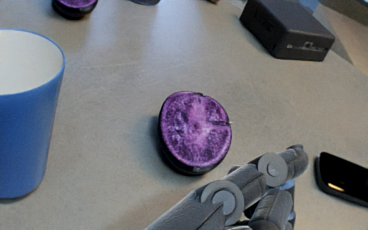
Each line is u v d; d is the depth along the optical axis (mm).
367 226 372
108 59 451
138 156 351
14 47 264
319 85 582
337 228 357
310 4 3626
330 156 423
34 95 209
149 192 323
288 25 576
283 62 598
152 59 480
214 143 349
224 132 361
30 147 237
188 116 363
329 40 617
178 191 334
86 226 278
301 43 593
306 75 592
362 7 4625
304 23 613
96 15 523
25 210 269
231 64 535
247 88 500
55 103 241
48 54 261
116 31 506
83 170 318
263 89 512
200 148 342
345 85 620
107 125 368
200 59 518
